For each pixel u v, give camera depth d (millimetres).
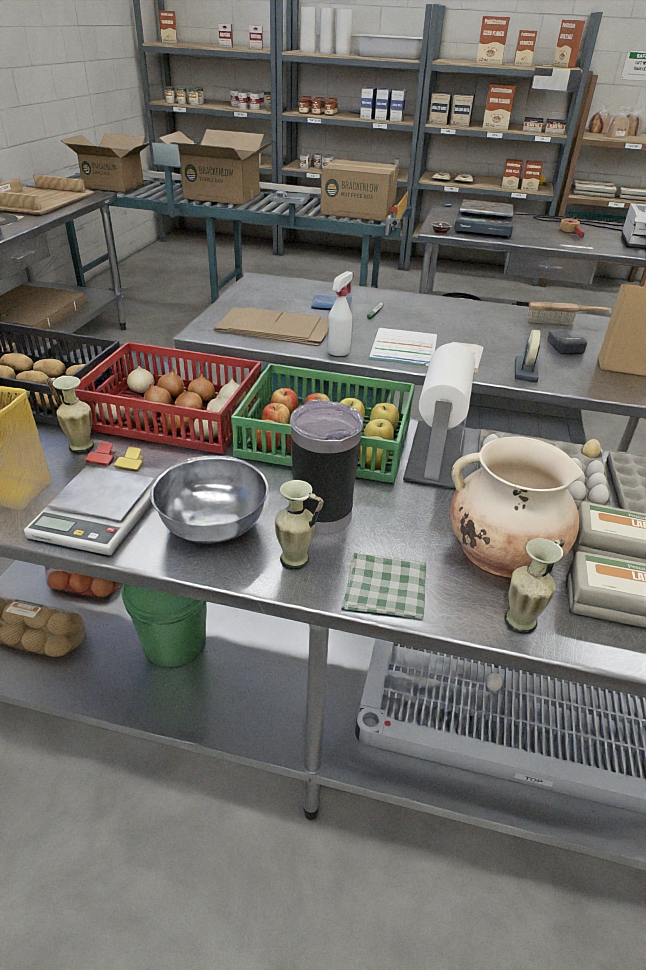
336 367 2132
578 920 1585
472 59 4977
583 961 1517
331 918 1566
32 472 1468
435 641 1150
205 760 1880
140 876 1624
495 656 1135
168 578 1235
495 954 1521
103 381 1856
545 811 1548
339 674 1842
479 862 1684
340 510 1333
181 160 3890
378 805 1794
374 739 1643
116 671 1819
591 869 1682
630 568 1208
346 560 1296
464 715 1751
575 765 1578
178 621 1701
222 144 4092
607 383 2077
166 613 1683
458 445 1645
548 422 2421
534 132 4777
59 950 1491
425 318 2461
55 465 1518
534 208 5472
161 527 1354
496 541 1194
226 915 1562
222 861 1660
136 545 1306
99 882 1609
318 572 1265
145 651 1827
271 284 2694
